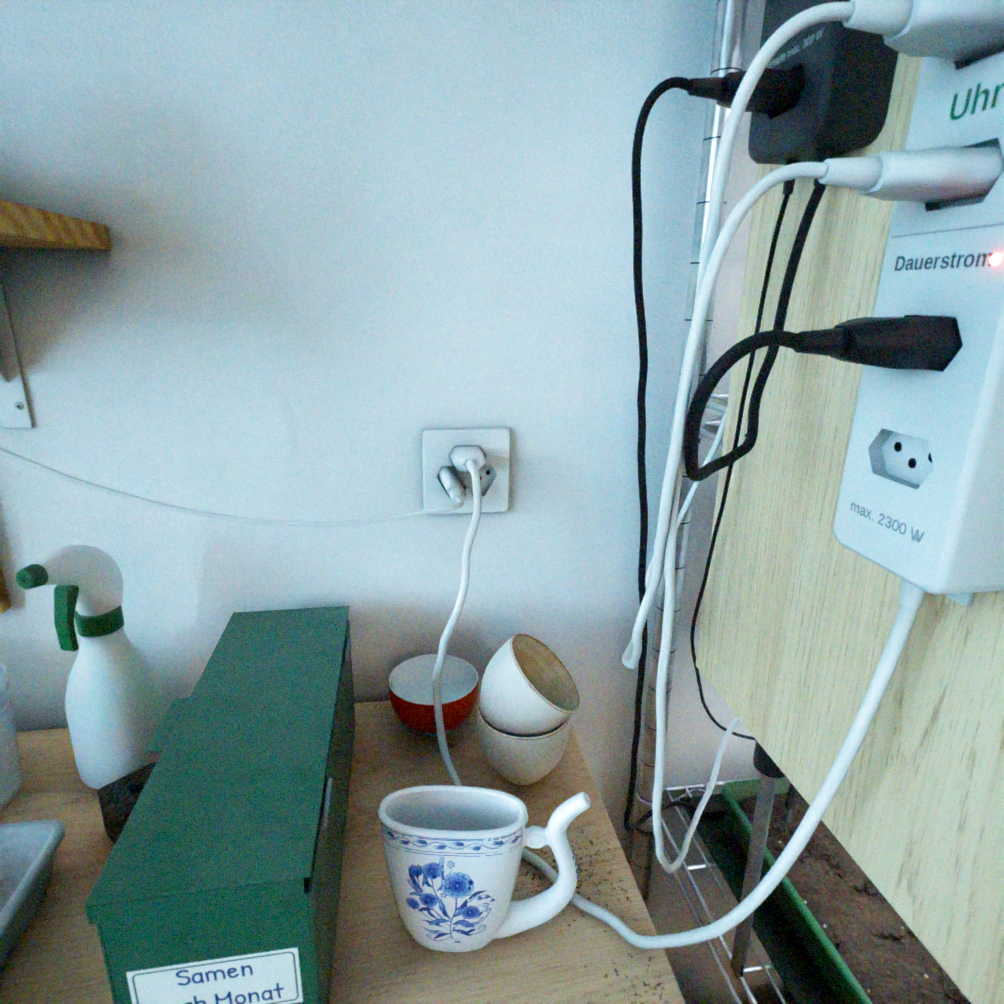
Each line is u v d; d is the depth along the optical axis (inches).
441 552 26.51
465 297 23.60
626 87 22.35
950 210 9.66
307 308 22.87
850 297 14.13
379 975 16.32
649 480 27.01
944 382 9.84
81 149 20.44
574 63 21.87
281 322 22.88
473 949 16.87
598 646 29.12
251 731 17.28
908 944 21.71
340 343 23.40
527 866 19.45
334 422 24.23
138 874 13.05
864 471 11.57
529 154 22.50
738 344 9.72
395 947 17.01
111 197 20.95
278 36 20.35
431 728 23.89
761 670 18.14
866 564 13.91
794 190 15.97
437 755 24.04
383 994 15.89
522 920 17.05
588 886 18.84
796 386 16.12
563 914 17.96
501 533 26.68
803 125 13.35
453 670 26.70
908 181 8.96
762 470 17.74
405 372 24.08
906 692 12.94
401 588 26.72
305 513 25.11
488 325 24.04
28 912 17.32
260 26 20.20
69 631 20.22
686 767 32.08
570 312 24.37
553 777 23.04
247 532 24.98
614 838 20.51
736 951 22.21
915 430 10.41
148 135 20.60
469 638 27.94
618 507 27.17
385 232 22.52
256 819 14.42
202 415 23.41
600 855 19.88
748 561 18.61
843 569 14.63
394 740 24.81
